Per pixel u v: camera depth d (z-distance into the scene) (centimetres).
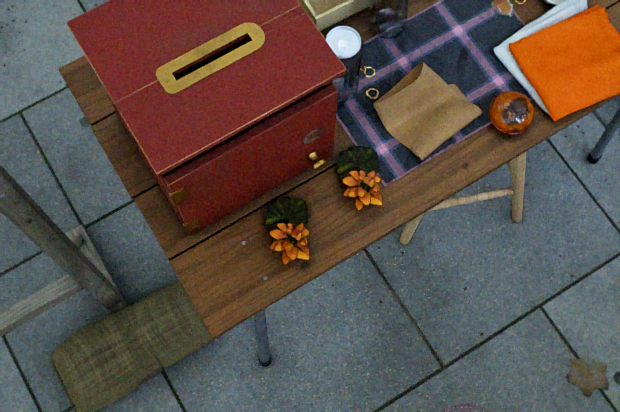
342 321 208.4
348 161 137.2
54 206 218.4
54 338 206.6
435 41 146.6
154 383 202.9
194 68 139.6
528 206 219.1
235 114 108.6
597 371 204.2
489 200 219.6
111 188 220.2
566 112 139.9
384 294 210.8
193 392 202.2
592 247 215.3
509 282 212.0
